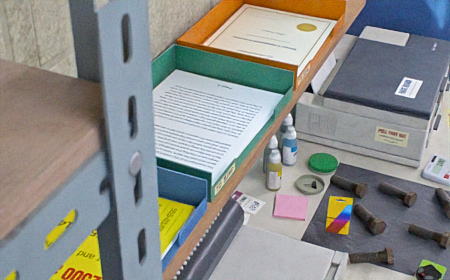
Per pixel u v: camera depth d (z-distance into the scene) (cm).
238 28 140.2
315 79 190.0
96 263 83.7
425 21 221.4
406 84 182.2
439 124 199.5
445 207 164.1
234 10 147.5
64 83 31.3
